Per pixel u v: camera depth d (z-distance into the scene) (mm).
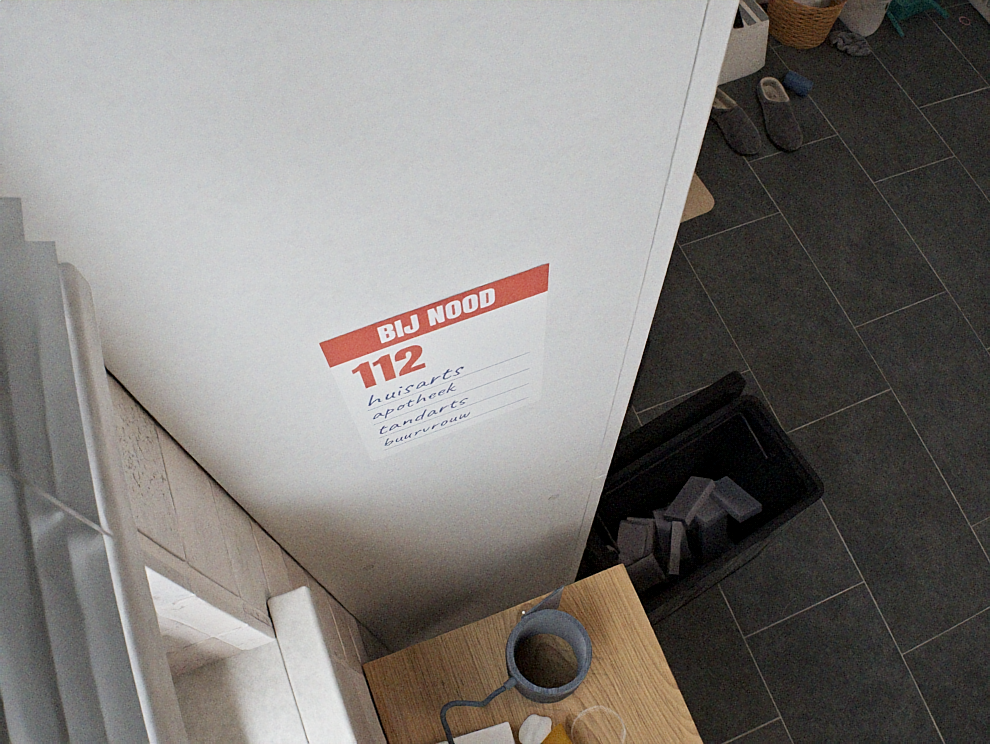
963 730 1769
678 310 2251
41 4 255
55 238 351
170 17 282
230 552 596
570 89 396
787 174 2436
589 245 529
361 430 639
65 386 215
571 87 395
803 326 2220
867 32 2657
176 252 391
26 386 190
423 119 378
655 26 378
